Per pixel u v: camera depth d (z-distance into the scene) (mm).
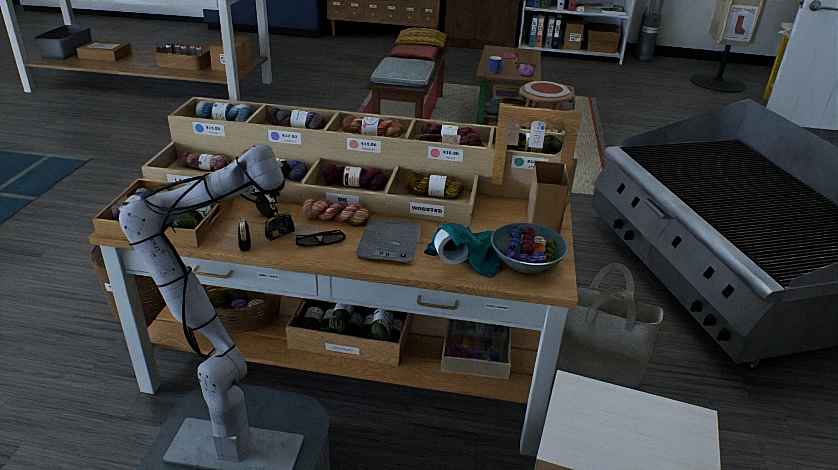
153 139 4105
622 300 2317
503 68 4270
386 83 3865
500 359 2201
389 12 6045
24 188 3489
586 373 2384
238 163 1399
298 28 6188
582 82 5410
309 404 1873
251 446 1722
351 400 2286
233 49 4329
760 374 2473
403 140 2159
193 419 1794
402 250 1870
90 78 5048
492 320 1854
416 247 1919
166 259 1456
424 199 2019
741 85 5488
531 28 5899
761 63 6085
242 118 2340
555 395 1576
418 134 2350
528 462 2085
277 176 1412
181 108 2331
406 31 4586
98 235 1903
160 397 2258
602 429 1489
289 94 4888
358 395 2307
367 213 1996
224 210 2029
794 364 2528
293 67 5447
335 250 1888
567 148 2062
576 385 1608
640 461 1414
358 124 2288
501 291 1751
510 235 1845
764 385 2422
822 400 2363
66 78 5032
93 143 4022
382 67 3994
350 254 1874
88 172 3686
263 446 1726
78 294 2730
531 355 2232
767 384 2427
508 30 5948
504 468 2062
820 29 3812
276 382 2345
